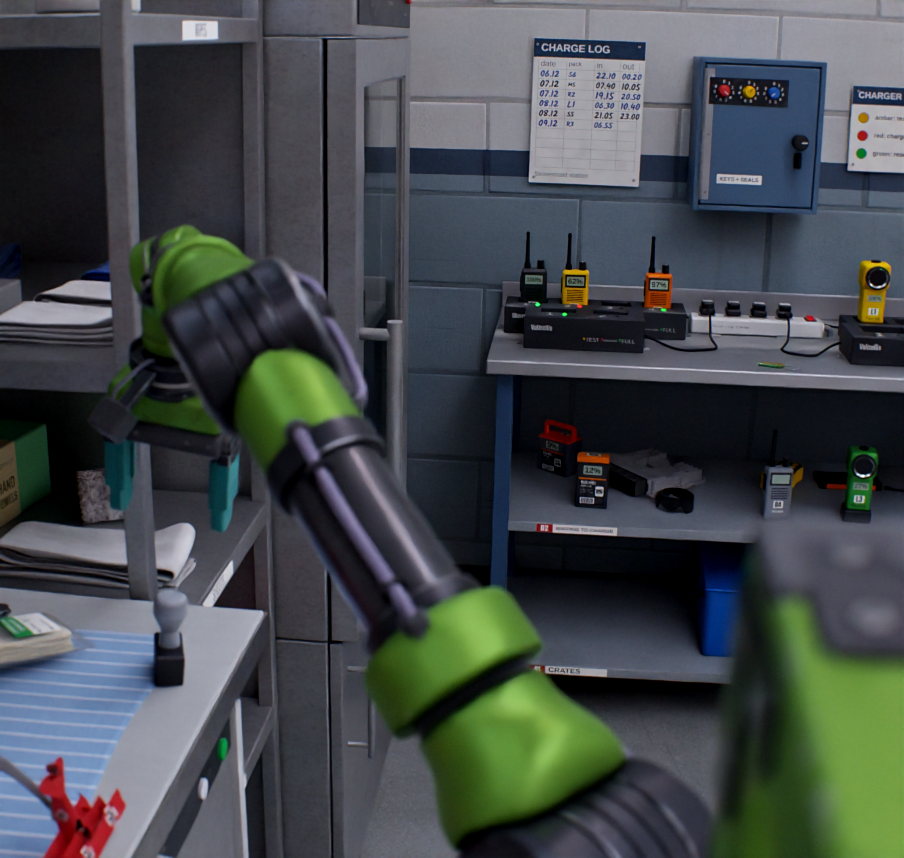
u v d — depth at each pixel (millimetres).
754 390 2938
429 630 493
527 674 496
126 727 1001
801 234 2822
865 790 139
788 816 158
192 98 1638
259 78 1585
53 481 1820
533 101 2809
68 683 1067
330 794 1907
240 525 1659
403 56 2034
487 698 484
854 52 2696
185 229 900
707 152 2640
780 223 2822
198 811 1123
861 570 195
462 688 490
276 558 1803
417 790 2442
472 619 496
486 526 3120
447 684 482
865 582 190
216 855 1204
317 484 552
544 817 458
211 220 1680
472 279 2955
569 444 2792
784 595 191
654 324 2619
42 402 1787
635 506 2643
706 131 2629
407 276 2211
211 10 1603
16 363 1199
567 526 2548
